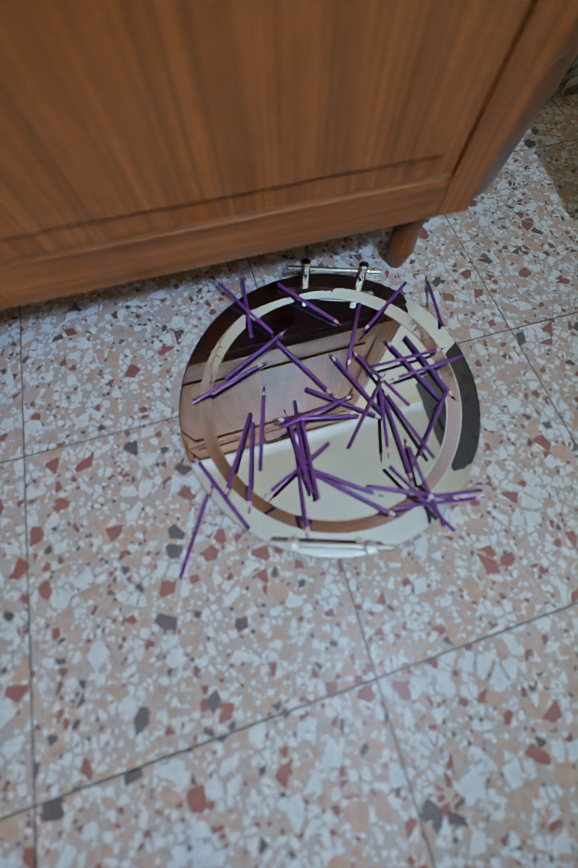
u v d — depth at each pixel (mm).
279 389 434
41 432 424
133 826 306
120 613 361
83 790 313
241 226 325
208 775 319
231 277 509
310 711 336
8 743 323
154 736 327
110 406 437
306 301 465
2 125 208
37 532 385
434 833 309
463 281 516
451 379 437
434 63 244
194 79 214
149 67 203
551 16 236
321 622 362
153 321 481
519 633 363
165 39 194
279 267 517
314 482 367
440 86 260
